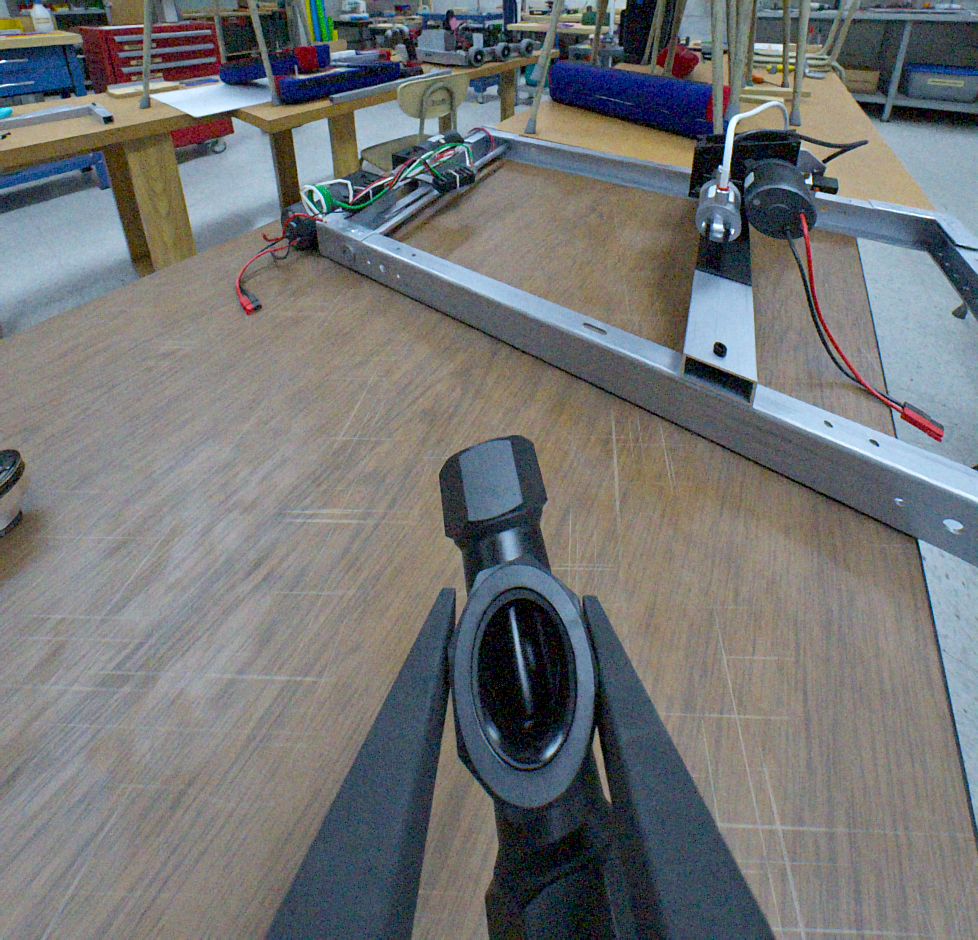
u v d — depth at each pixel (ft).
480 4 20.909
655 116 3.482
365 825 0.184
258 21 4.314
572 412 1.172
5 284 5.243
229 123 9.496
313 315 1.535
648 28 6.487
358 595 0.820
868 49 12.855
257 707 0.692
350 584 0.835
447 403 1.201
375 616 0.792
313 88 4.606
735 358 1.052
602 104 3.898
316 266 1.811
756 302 1.577
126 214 5.268
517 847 0.263
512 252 1.894
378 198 2.078
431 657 0.275
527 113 4.057
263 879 0.558
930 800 0.607
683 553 0.876
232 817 0.600
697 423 1.096
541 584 0.300
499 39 7.458
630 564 0.860
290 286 1.688
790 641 0.757
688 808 0.192
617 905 0.243
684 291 1.638
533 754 0.252
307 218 1.698
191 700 0.700
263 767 0.638
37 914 0.538
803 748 0.650
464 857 0.570
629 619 0.785
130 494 0.990
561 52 17.917
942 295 4.897
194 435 1.121
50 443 1.104
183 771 0.636
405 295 1.632
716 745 0.653
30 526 0.932
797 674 0.720
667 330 1.451
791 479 1.006
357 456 1.066
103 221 6.686
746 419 1.025
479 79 13.923
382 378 1.281
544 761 0.248
